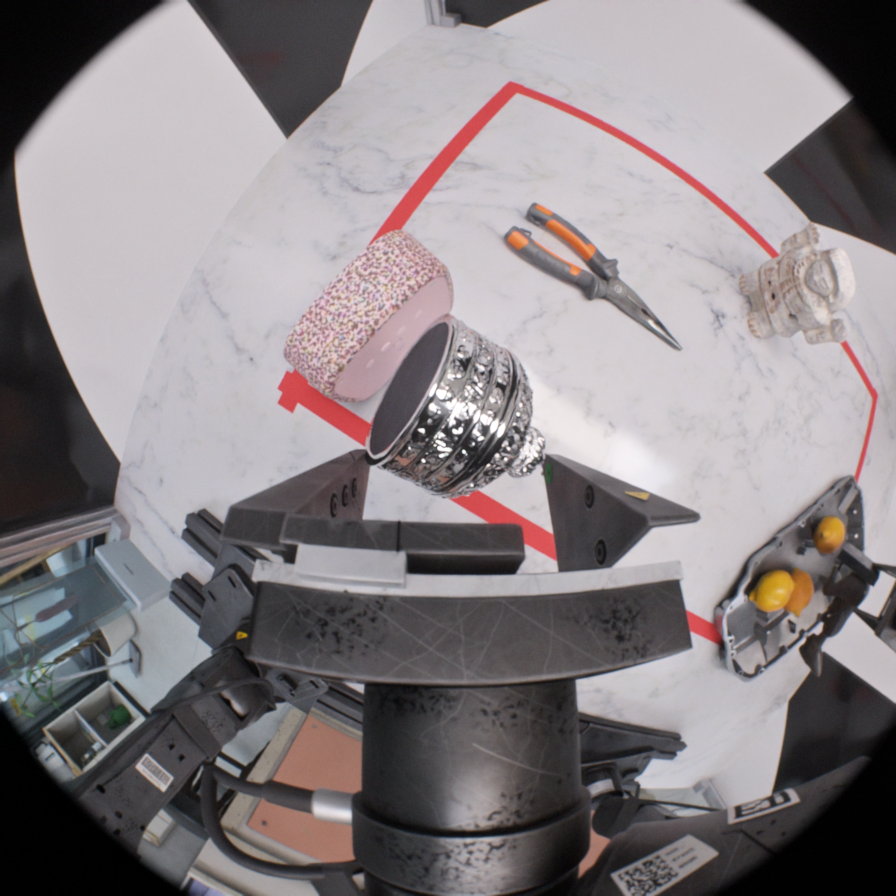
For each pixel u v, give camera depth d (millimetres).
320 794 56
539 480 376
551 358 369
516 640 63
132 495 404
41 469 235
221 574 341
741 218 341
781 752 290
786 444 358
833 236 302
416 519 384
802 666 372
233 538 73
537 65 340
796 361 350
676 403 364
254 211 373
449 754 51
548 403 371
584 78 338
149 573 1162
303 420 384
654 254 355
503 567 77
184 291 383
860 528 320
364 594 68
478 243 365
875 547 350
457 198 362
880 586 293
